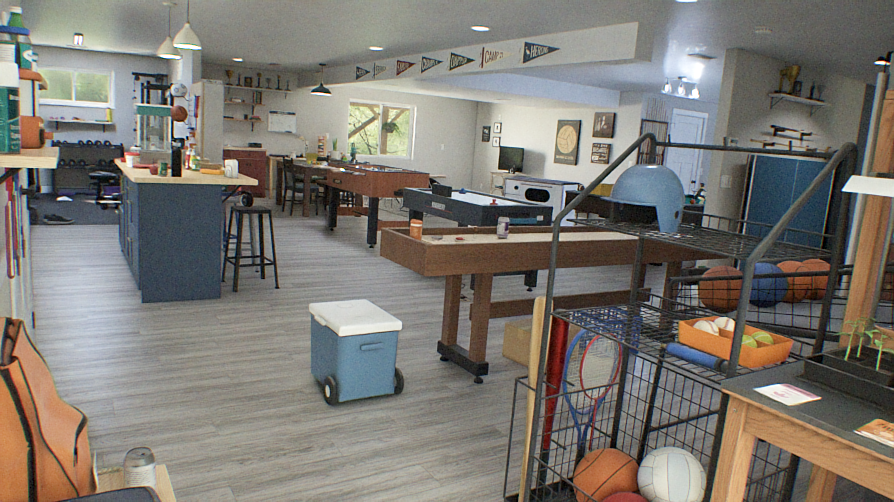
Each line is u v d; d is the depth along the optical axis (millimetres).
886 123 1436
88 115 9991
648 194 1784
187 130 8935
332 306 3267
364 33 6443
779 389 1273
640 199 1788
